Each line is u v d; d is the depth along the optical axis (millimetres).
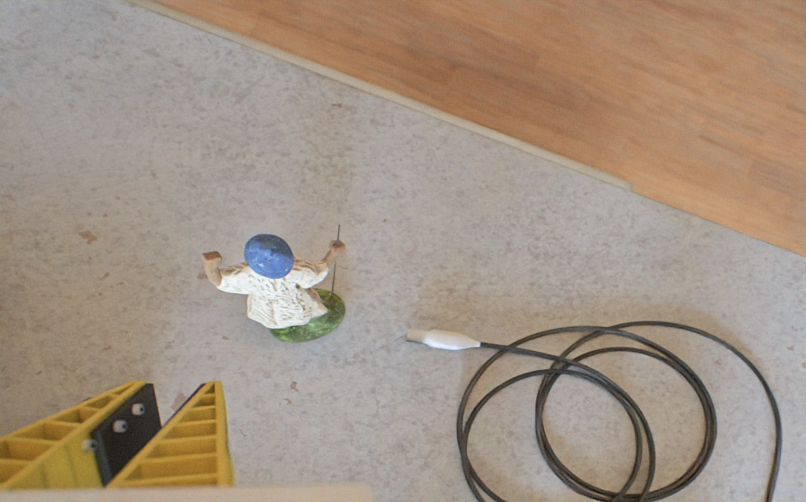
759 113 1548
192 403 152
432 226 402
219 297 369
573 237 420
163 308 362
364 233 393
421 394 381
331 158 398
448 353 389
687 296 428
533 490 383
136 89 383
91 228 363
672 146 1483
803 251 1498
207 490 83
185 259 370
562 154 1424
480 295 400
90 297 356
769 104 1558
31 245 355
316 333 370
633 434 402
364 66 1372
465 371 389
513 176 420
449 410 383
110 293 358
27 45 375
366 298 386
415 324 389
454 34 1428
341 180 397
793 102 1573
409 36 1406
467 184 412
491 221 411
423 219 402
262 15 1349
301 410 366
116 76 382
